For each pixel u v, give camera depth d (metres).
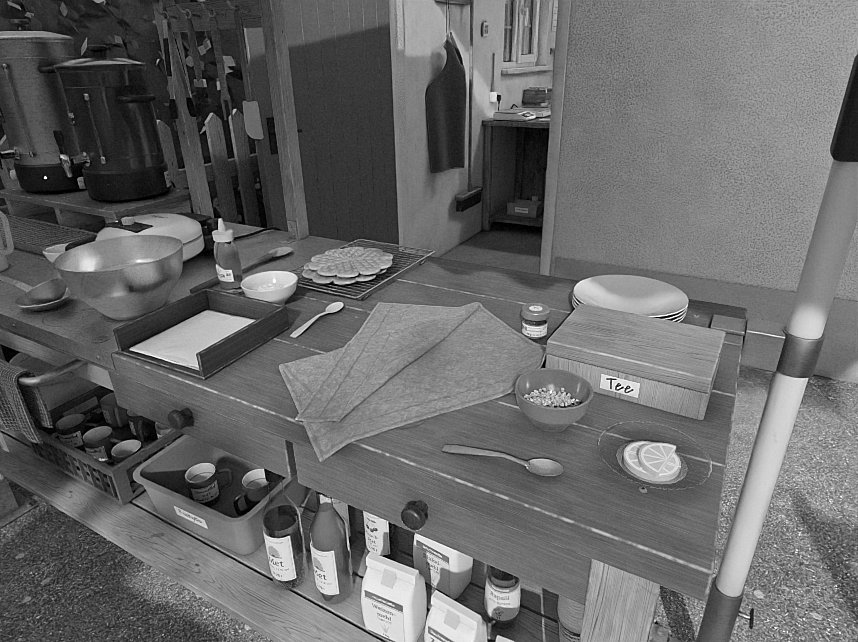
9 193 1.637
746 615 1.135
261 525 1.254
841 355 2.368
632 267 2.677
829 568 1.545
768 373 2.469
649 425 0.702
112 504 1.411
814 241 0.826
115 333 0.887
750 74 2.169
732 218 2.387
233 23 1.296
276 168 2.450
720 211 2.399
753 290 2.443
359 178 2.892
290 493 1.328
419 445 0.677
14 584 1.559
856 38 1.979
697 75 2.256
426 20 3.264
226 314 1.011
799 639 1.362
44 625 1.443
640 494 0.594
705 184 2.389
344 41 2.597
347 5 2.562
